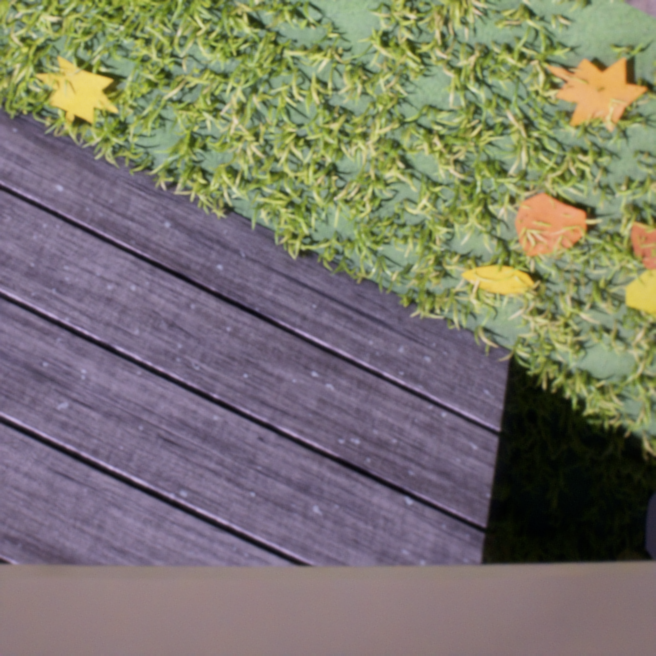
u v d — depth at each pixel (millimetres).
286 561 1304
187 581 66
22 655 57
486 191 1504
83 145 1598
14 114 1588
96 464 1301
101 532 1247
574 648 55
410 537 1384
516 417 1717
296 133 1524
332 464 1411
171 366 1419
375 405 1493
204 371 1431
